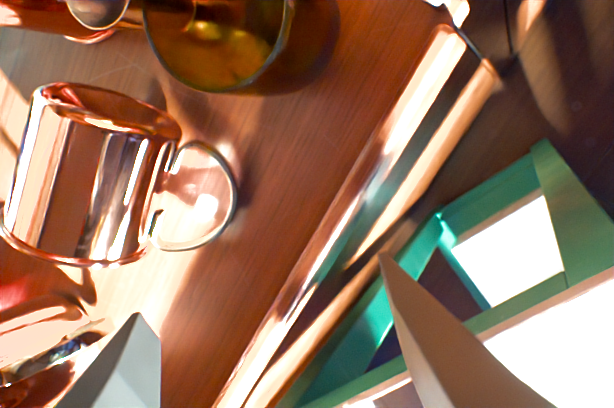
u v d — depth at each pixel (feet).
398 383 0.972
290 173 1.016
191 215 1.120
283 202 1.033
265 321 1.014
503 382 0.206
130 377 0.284
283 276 1.063
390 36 0.900
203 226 1.114
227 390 1.077
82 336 1.068
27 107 1.238
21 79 1.229
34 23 0.954
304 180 1.008
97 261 0.941
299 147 0.999
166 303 1.189
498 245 2.992
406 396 0.966
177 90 1.077
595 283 0.825
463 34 1.170
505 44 2.285
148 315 1.215
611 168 3.446
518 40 2.851
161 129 0.931
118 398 0.269
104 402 0.257
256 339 1.028
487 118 3.672
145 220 0.991
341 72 0.943
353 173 0.893
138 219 0.968
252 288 1.096
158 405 0.309
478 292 3.419
